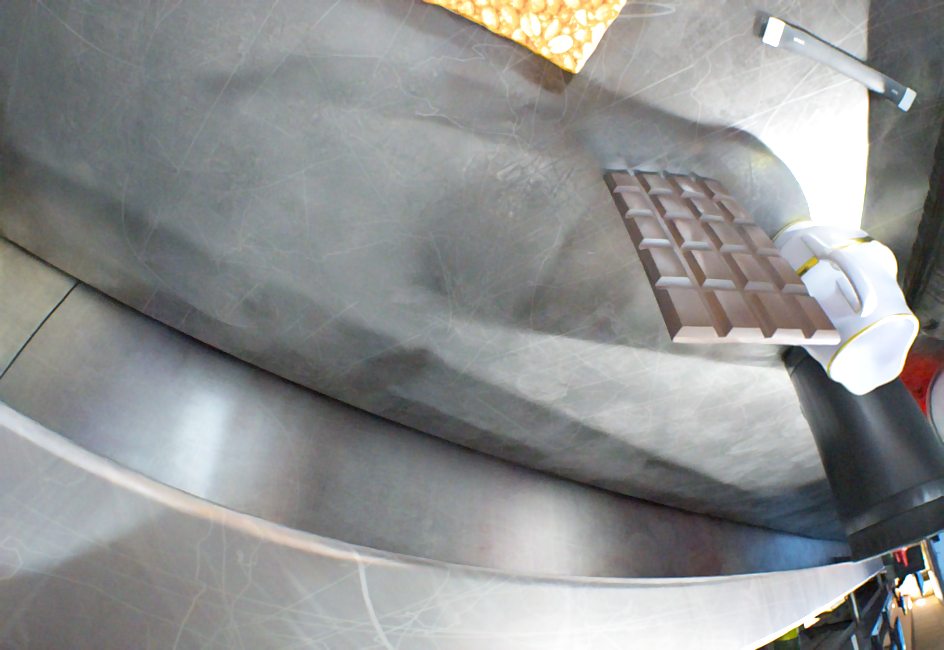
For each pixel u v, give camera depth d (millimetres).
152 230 218
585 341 289
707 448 440
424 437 442
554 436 420
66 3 91
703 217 150
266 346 320
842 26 100
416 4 125
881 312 124
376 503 361
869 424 188
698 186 176
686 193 166
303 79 149
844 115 133
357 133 173
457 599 78
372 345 308
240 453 305
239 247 232
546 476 525
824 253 138
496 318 275
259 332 304
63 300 250
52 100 131
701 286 120
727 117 150
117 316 283
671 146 167
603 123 163
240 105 157
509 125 168
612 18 116
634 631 101
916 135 125
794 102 136
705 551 670
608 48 135
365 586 69
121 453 235
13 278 216
